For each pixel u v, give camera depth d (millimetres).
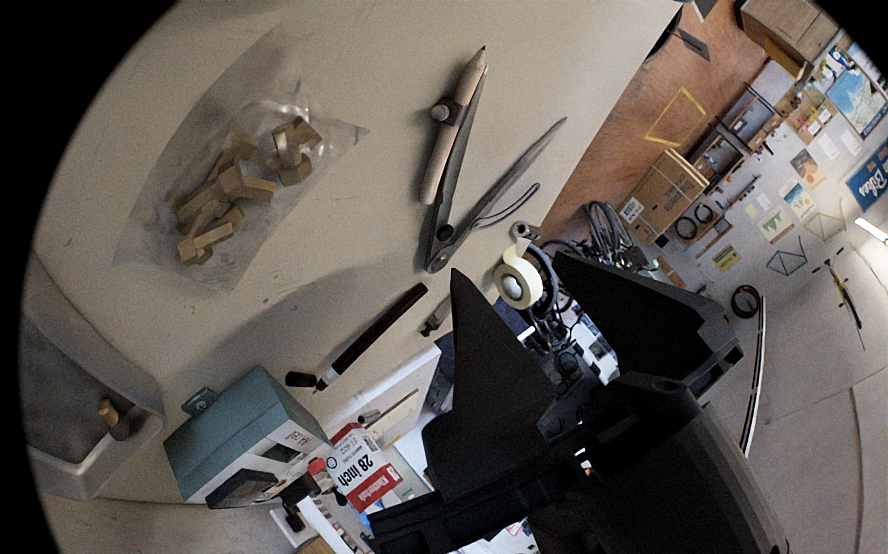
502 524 71
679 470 60
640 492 64
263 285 110
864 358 1383
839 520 839
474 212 189
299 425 159
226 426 123
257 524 312
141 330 58
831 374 1853
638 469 65
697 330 93
